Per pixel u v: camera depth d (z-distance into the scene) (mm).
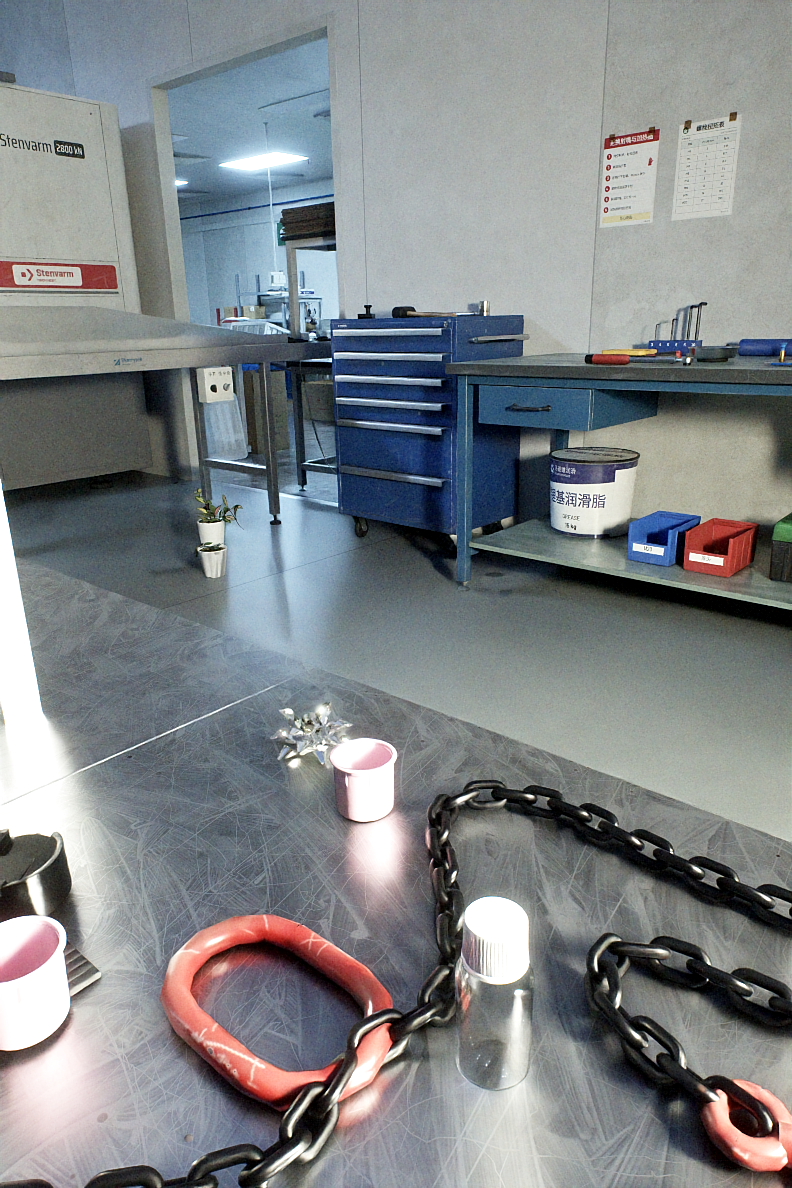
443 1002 440
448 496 3297
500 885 528
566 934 486
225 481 5231
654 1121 374
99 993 452
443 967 439
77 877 546
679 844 565
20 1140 373
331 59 3701
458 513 2954
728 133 2719
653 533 2837
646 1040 402
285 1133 354
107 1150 367
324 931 492
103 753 703
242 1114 381
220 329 4279
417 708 769
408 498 3443
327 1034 422
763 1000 437
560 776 651
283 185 13587
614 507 2943
